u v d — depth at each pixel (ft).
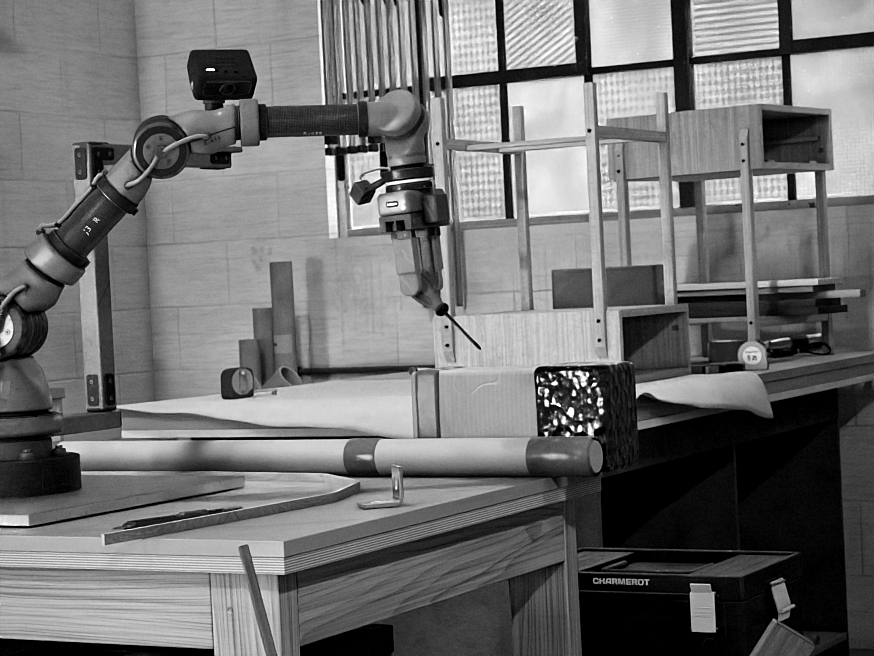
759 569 9.620
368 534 7.682
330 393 16.868
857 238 20.502
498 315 16.288
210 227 24.235
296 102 23.589
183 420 16.277
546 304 22.178
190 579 7.515
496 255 22.442
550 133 22.424
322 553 7.417
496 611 15.442
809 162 19.320
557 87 22.360
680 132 18.975
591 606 9.777
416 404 9.506
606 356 15.843
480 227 22.610
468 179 22.931
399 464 9.307
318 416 15.495
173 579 7.552
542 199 22.505
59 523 8.117
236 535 7.424
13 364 8.798
